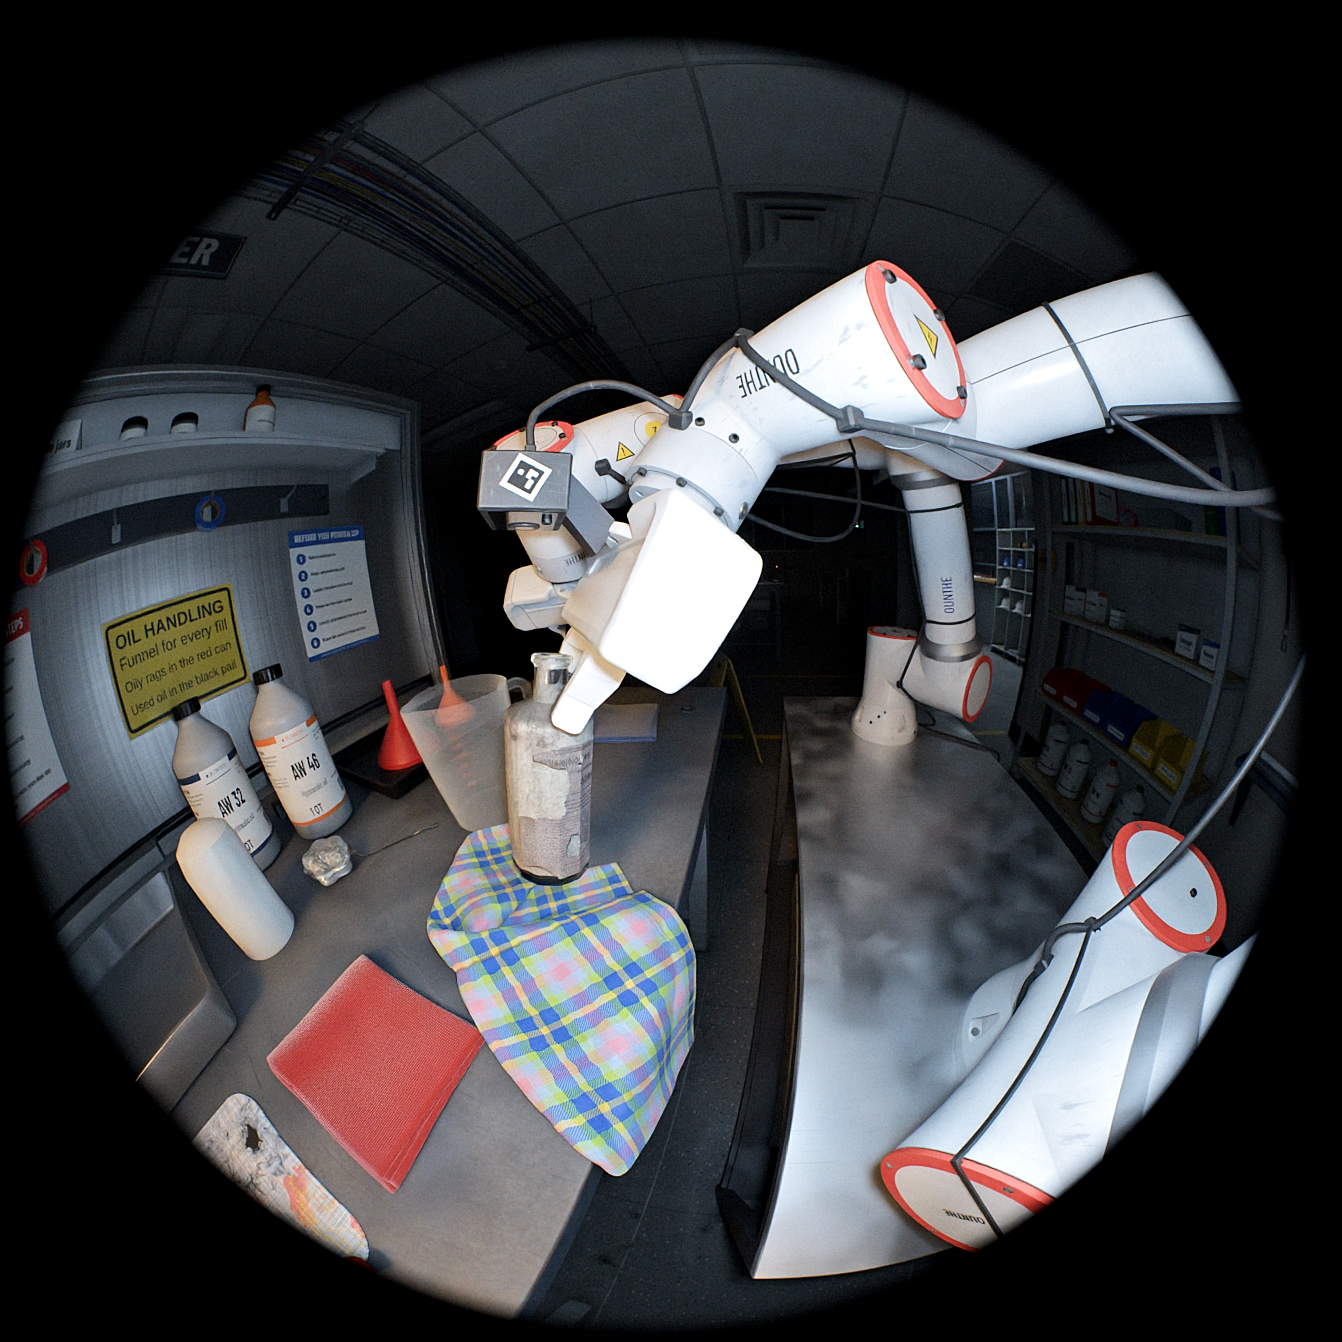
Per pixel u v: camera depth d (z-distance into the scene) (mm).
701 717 594
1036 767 1245
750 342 134
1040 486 1131
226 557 333
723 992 796
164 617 218
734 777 1876
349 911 222
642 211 576
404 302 779
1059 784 1024
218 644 339
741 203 517
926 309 73
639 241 761
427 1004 156
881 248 573
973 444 82
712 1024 701
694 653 130
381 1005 141
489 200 379
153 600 190
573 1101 104
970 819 383
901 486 382
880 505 389
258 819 248
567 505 163
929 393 84
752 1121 355
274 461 360
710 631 131
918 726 665
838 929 294
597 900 261
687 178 395
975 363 92
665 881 281
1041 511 1189
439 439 2555
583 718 188
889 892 320
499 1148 72
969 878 295
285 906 189
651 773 448
